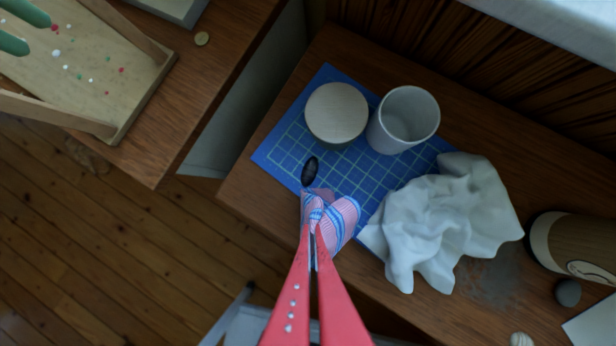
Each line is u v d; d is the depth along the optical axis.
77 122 0.261
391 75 0.373
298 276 0.125
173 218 1.108
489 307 0.316
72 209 1.145
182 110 0.321
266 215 0.353
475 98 0.360
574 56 0.256
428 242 0.282
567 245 0.269
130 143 0.319
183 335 1.028
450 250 0.323
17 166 1.197
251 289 0.972
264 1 0.339
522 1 0.135
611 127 0.308
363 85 0.374
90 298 1.076
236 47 0.331
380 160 0.351
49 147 1.202
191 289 1.055
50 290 1.092
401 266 0.264
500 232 0.285
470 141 0.351
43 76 0.329
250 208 0.356
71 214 1.142
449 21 0.299
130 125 0.321
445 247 0.324
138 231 1.109
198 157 0.370
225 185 0.363
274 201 0.355
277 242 1.063
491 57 0.313
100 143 0.321
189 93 0.324
